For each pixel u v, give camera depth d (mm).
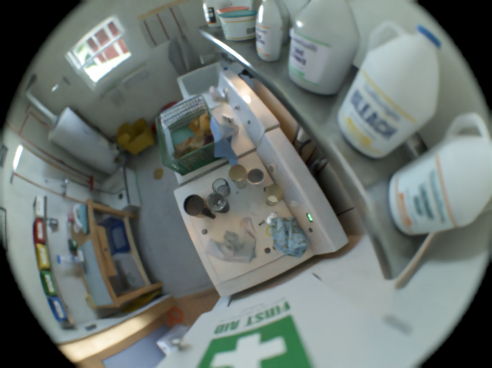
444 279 88
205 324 297
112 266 961
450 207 91
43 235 433
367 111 201
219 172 939
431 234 242
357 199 269
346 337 100
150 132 1979
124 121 1744
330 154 298
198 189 915
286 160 769
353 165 277
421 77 82
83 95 956
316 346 111
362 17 163
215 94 1128
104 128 1590
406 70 95
